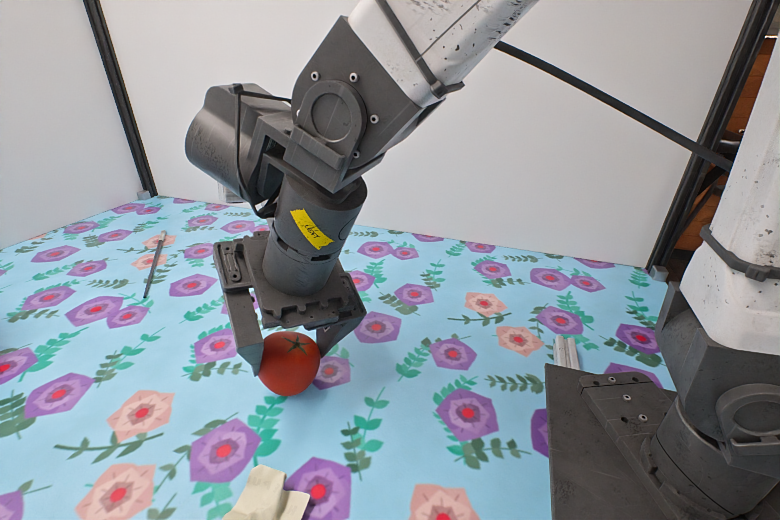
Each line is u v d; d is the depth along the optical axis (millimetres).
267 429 333
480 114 576
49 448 313
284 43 619
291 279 286
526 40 513
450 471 302
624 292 540
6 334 439
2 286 528
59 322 460
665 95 492
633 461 277
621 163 546
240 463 305
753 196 169
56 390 367
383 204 702
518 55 233
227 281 308
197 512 272
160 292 522
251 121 232
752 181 168
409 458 311
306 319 300
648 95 498
